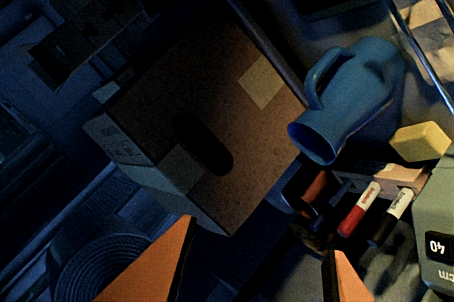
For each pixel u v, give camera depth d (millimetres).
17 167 3899
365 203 590
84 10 2431
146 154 464
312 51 541
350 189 669
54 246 1063
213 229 532
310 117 412
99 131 560
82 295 886
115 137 505
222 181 499
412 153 513
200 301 1191
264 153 524
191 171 481
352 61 425
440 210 373
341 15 459
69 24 2404
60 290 865
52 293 888
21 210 3876
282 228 1191
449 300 426
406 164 561
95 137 639
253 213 1362
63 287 868
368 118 429
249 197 515
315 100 406
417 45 319
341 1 428
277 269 1070
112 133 501
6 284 3305
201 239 1468
